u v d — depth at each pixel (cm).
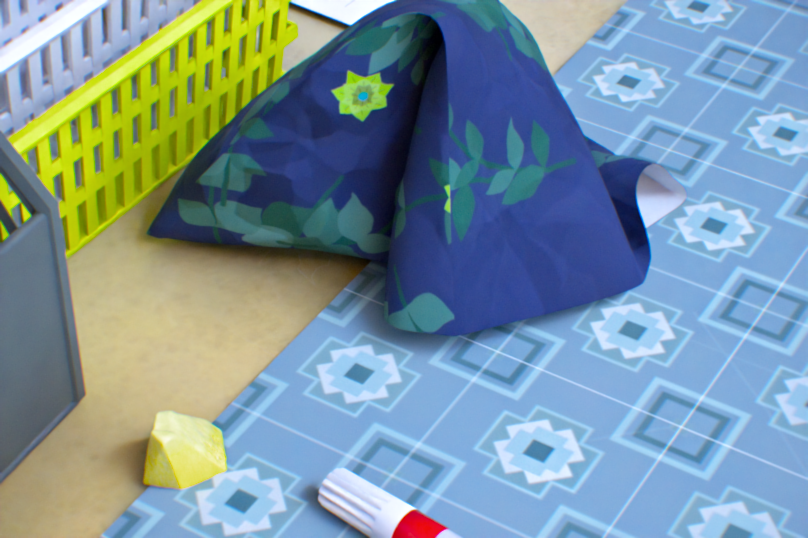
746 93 75.6
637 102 75.1
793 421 60.9
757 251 67.7
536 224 62.5
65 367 60.2
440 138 59.5
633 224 67.4
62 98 66.4
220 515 57.7
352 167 63.4
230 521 57.5
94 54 66.9
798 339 64.0
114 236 68.8
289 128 61.9
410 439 60.2
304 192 63.6
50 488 58.9
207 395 62.2
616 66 77.1
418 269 61.5
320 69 60.3
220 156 63.3
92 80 64.4
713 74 76.7
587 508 57.9
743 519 57.6
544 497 58.3
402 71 61.1
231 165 63.2
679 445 60.1
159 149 70.0
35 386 58.9
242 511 57.8
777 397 61.8
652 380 62.4
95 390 62.4
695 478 58.9
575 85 76.0
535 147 62.2
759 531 57.2
